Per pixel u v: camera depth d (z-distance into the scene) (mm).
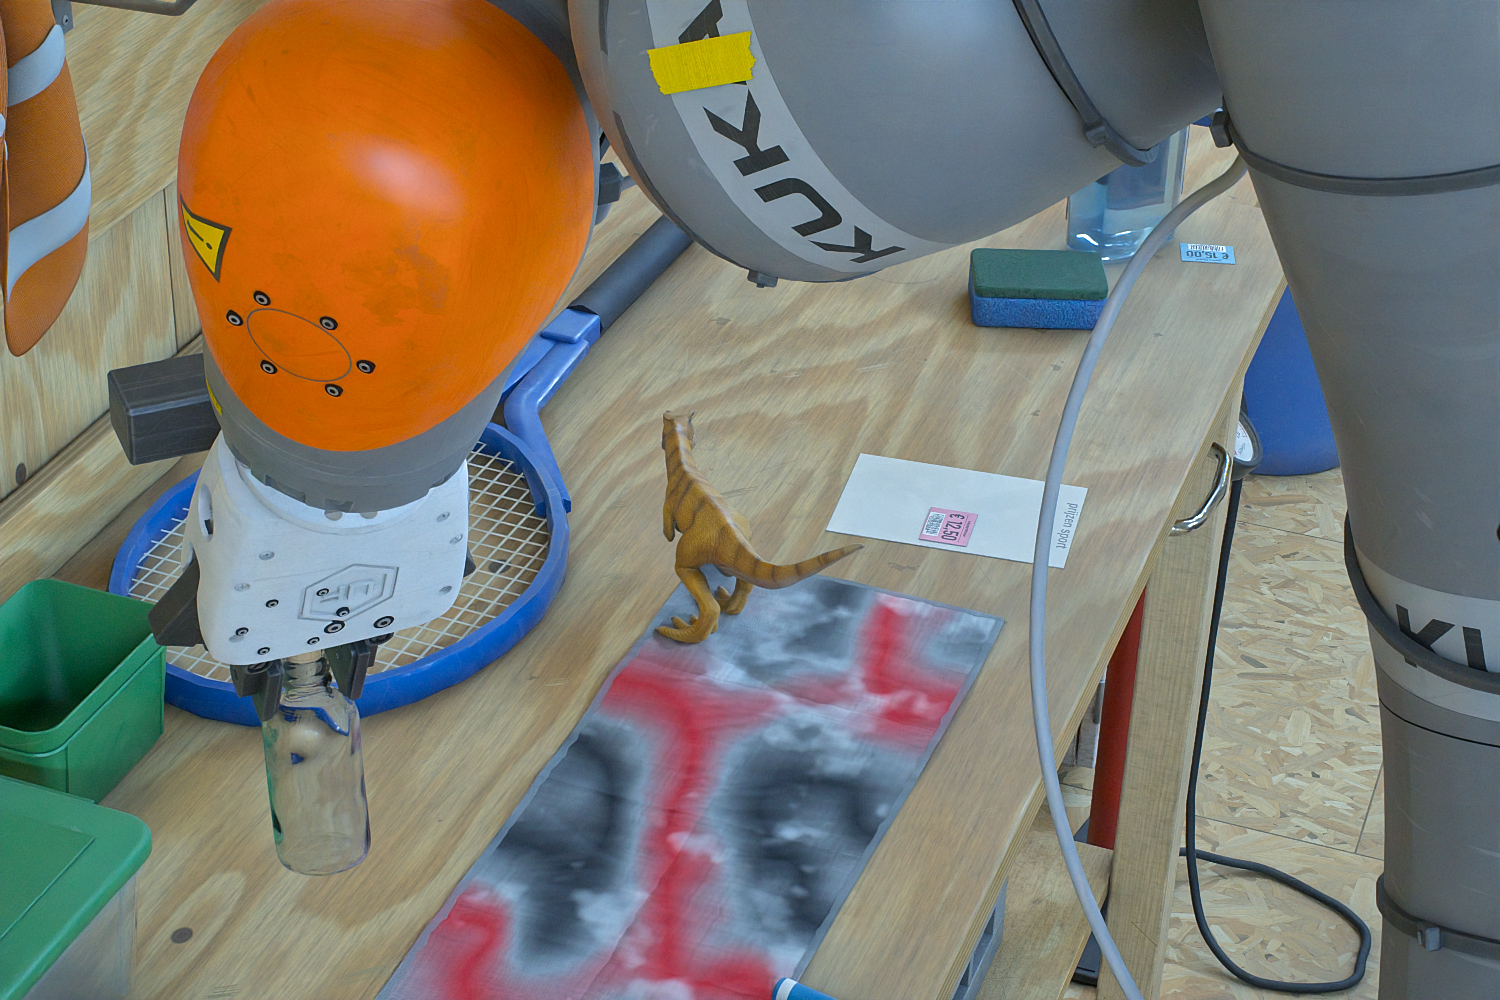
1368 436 666
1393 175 591
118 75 1657
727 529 1602
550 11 904
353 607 1062
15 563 1644
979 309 1994
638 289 1996
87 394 1722
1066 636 1665
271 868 1457
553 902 1437
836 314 2011
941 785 1536
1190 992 2636
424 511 1025
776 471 1819
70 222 1519
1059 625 1675
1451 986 703
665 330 1982
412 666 1578
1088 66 709
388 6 844
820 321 2001
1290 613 3200
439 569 1064
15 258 1509
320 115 813
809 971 1401
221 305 870
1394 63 574
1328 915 2739
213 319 885
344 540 1017
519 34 872
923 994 1388
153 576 1691
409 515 1006
